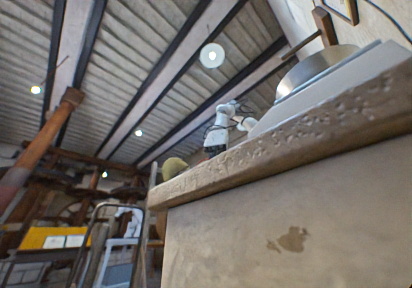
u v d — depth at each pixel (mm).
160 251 5996
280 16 2053
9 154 5623
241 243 313
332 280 209
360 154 232
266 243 280
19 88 3853
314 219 243
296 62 3658
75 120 4876
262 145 316
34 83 3825
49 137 2978
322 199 245
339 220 223
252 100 4577
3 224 2231
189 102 4417
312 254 231
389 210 196
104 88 4031
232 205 361
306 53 1856
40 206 5409
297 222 257
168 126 5400
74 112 4668
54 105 3999
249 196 338
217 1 2423
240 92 3891
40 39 3091
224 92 3902
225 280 310
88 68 3582
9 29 2926
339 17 606
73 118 4864
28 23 2881
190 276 374
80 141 5771
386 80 213
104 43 3119
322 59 365
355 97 230
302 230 249
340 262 209
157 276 4113
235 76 3766
